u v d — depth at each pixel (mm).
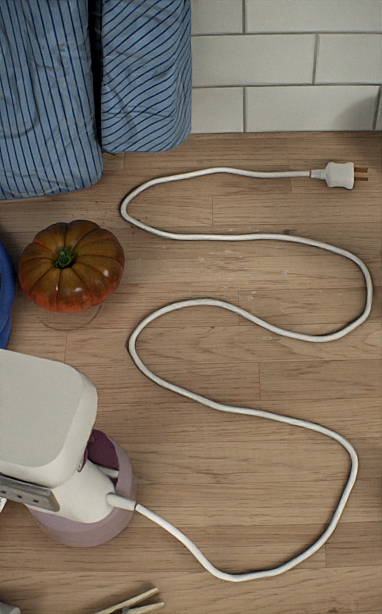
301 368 886
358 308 919
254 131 1048
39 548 802
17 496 569
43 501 562
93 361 901
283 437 849
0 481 557
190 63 887
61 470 562
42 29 786
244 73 968
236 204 996
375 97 996
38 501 566
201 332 913
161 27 789
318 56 944
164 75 839
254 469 833
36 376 590
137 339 912
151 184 1012
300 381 879
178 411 868
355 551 786
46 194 1008
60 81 842
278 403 868
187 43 849
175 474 834
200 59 950
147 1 767
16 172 962
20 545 804
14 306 940
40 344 914
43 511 747
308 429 852
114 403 876
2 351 602
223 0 879
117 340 913
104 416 869
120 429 861
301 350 897
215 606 767
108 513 746
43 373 591
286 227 976
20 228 993
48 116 886
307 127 1041
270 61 951
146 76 844
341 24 903
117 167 1032
